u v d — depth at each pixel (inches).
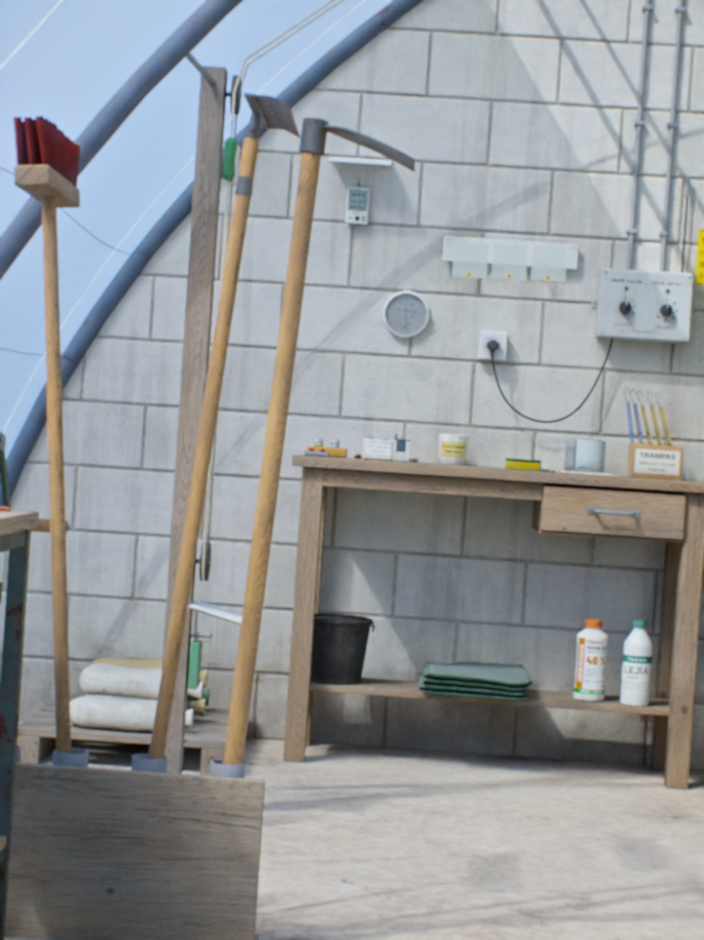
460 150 244.39
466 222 244.47
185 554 140.88
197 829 139.27
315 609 241.60
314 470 228.84
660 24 243.68
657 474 235.53
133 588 246.07
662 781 233.19
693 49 243.78
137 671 224.33
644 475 235.57
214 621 245.66
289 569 245.36
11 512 129.83
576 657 233.95
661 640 240.78
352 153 244.71
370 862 177.50
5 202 175.32
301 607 229.02
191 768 220.43
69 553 246.03
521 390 244.50
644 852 190.37
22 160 135.96
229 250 140.69
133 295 245.57
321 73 243.80
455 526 244.85
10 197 175.76
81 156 181.58
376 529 245.08
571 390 244.35
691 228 243.80
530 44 244.05
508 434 244.56
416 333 243.78
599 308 240.98
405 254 244.69
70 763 140.52
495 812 206.02
